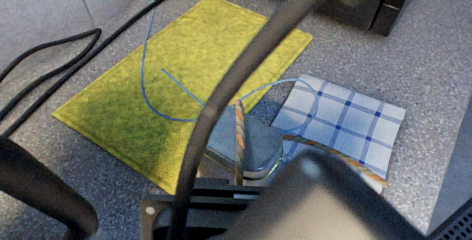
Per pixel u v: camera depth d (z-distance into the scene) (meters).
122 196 0.338
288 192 0.051
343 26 0.522
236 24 0.509
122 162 0.361
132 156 0.361
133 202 0.334
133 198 0.337
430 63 0.475
